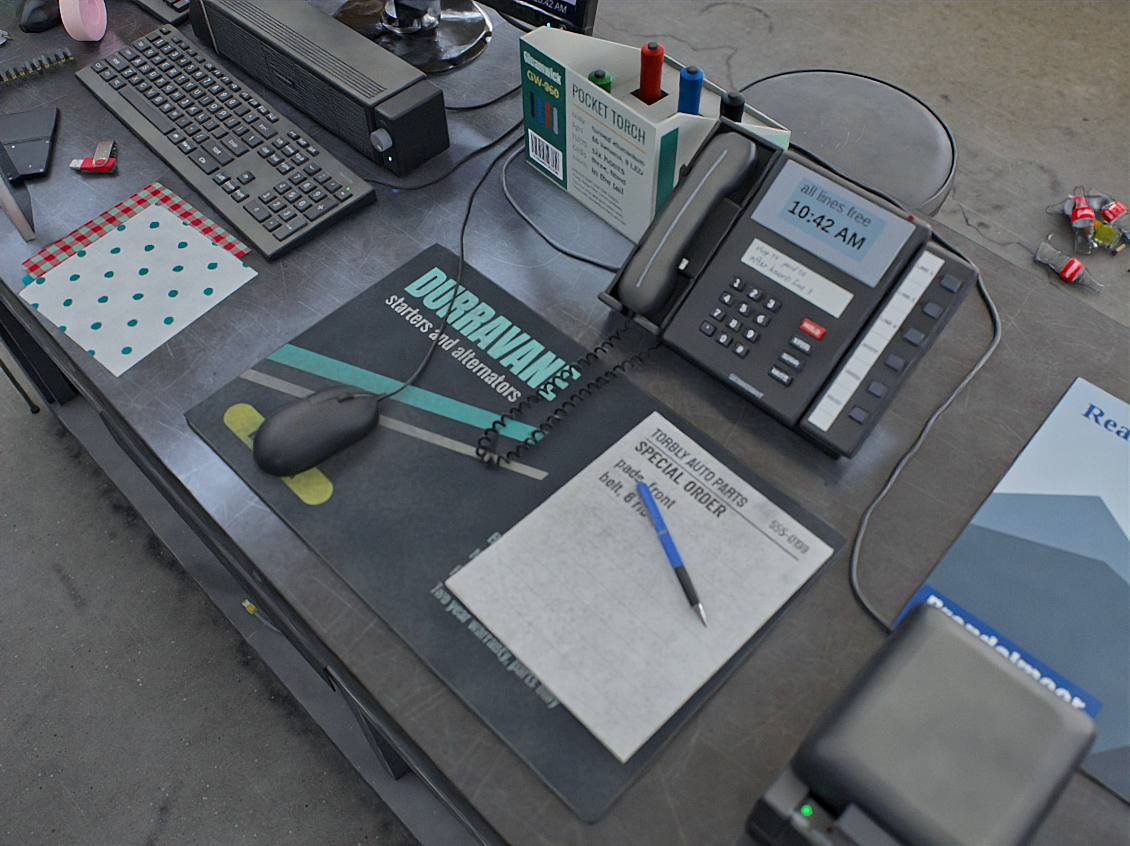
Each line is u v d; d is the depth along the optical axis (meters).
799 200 0.829
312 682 1.651
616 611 0.728
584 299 0.931
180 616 1.830
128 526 1.949
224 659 1.778
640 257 0.863
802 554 0.755
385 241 0.983
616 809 0.652
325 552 0.768
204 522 0.930
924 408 0.848
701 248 0.866
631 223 0.959
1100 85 2.779
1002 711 0.565
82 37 1.186
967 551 0.761
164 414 0.857
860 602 0.736
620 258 0.964
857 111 1.426
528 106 0.988
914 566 0.757
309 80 1.043
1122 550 0.759
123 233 0.992
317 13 1.088
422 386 0.866
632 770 0.664
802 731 0.682
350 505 0.794
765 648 0.719
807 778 0.570
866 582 0.750
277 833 1.595
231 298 0.940
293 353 0.892
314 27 1.071
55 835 1.595
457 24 1.191
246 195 1.005
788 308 0.823
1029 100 2.739
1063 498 0.788
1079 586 0.741
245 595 1.750
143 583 1.872
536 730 0.681
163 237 0.987
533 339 0.897
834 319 0.806
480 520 0.784
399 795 1.537
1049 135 2.644
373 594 0.746
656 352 0.891
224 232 0.993
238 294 0.943
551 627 0.722
